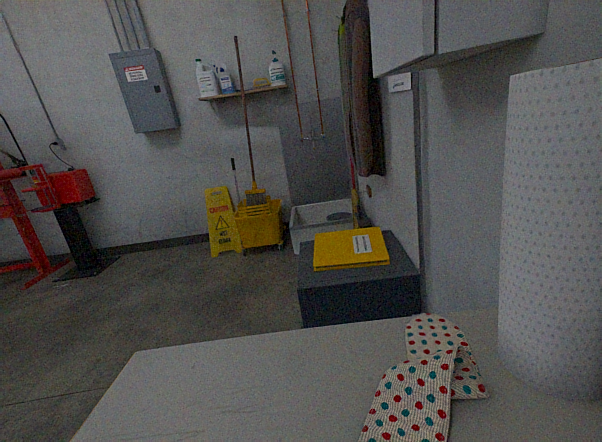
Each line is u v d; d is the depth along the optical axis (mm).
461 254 779
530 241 280
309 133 3074
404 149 1140
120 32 2841
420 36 446
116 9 2741
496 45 486
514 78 265
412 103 989
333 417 319
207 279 2633
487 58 568
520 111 262
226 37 2836
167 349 454
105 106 3031
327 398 339
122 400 384
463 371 335
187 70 2923
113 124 3080
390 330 419
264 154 3149
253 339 443
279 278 2463
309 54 2869
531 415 298
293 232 2746
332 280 1182
